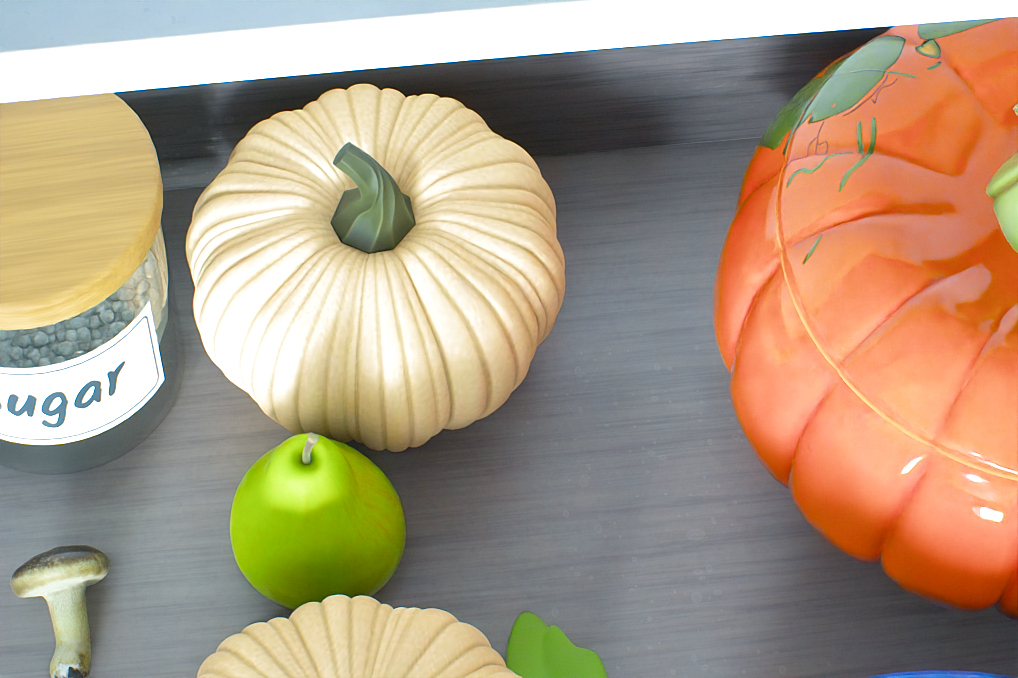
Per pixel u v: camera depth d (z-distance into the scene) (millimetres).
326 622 972
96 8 587
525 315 1057
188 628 1068
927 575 999
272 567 1026
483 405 1067
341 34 589
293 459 999
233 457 1107
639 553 1088
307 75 1112
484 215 1056
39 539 1087
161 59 589
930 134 1008
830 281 985
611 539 1091
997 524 968
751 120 1177
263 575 1031
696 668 1062
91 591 1076
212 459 1107
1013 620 1074
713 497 1101
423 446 1111
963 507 969
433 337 1037
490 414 1119
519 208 1065
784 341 1001
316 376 1037
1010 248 989
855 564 1086
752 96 1161
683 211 1170
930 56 1026
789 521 1095
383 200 1039
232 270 1047
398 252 1050
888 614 1075
